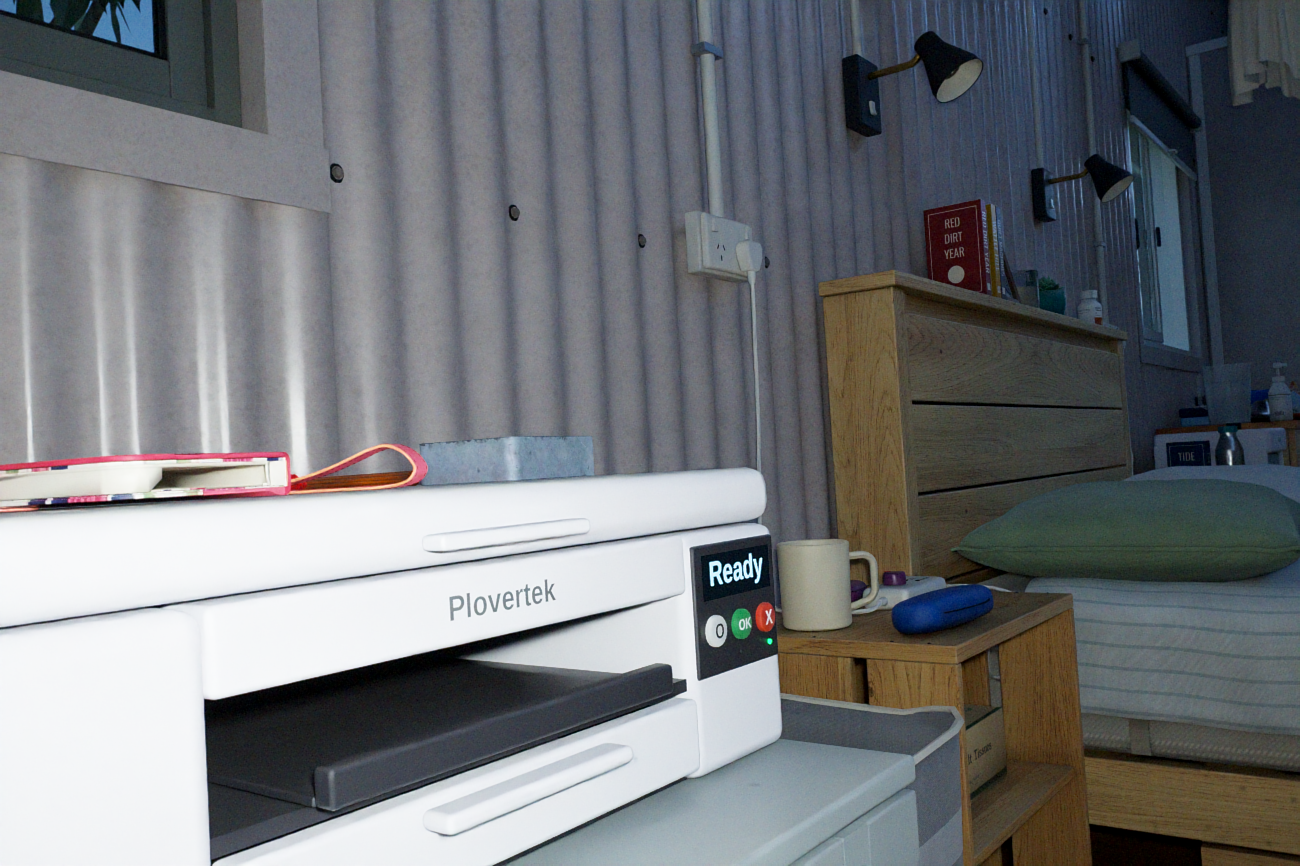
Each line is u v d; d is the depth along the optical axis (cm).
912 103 202.9
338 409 95.1
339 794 32.8
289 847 32.4
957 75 174.1
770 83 159.9
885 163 190.5
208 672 31.1
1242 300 426.3
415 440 102.3
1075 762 134.8
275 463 43.9
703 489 51.9
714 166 141.6
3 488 39.4
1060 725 135.8
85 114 77.2
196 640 30.9
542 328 115.9
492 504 40.6
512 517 41.3
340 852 33.6
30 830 26.9
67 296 76.9
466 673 52.7
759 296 152.7
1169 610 134.2
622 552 46.6
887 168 191.0
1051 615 128.4
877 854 49.8
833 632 116.5
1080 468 230.0
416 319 103.1
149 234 80.9
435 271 104.0
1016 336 202.0
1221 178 430.6
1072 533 144.3
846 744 106.6
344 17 98.3
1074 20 302.0
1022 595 136.6
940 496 167.2
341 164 97.4
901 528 157.0
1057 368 221.6
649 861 41.3
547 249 116.8
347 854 33.8
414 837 36.0
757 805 47.3
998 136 244.9
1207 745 132.7
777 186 159.4
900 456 157.0
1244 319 426.0
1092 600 140.7
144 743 29.4
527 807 40.3
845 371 162.3
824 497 163.9
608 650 53.1
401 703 46.5
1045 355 215.6
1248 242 424.9
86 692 28.2
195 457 39.5
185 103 87.5
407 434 101.3
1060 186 281.4
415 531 37.4
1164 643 134.1
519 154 116.1
